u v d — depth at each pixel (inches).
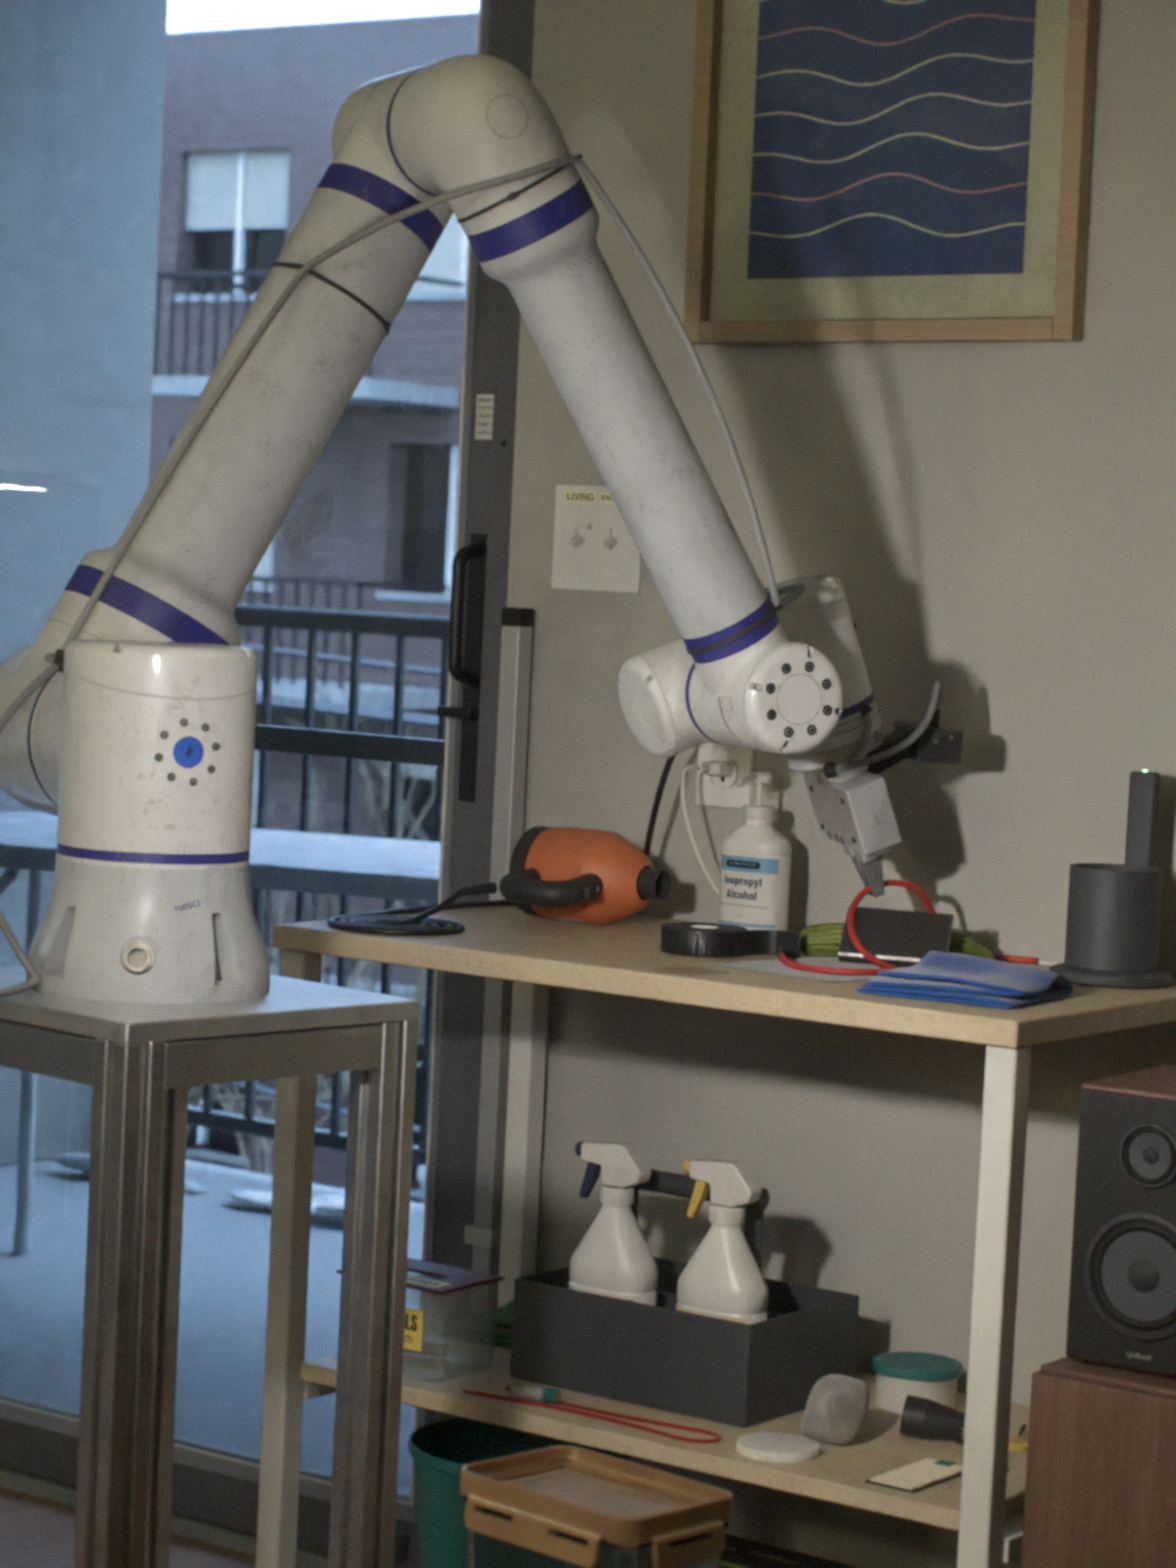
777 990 121.95
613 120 146.22
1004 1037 116.66
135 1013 106.22
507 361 149.98
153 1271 105.41
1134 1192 116.61
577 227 117.00
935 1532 138.75
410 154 117.90
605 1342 133.19
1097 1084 117.63
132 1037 104.07
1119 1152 116.70
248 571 119.38
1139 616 132.50
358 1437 112.81
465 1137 152.37
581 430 120.21
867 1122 140.14
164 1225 120.79
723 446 143.39
